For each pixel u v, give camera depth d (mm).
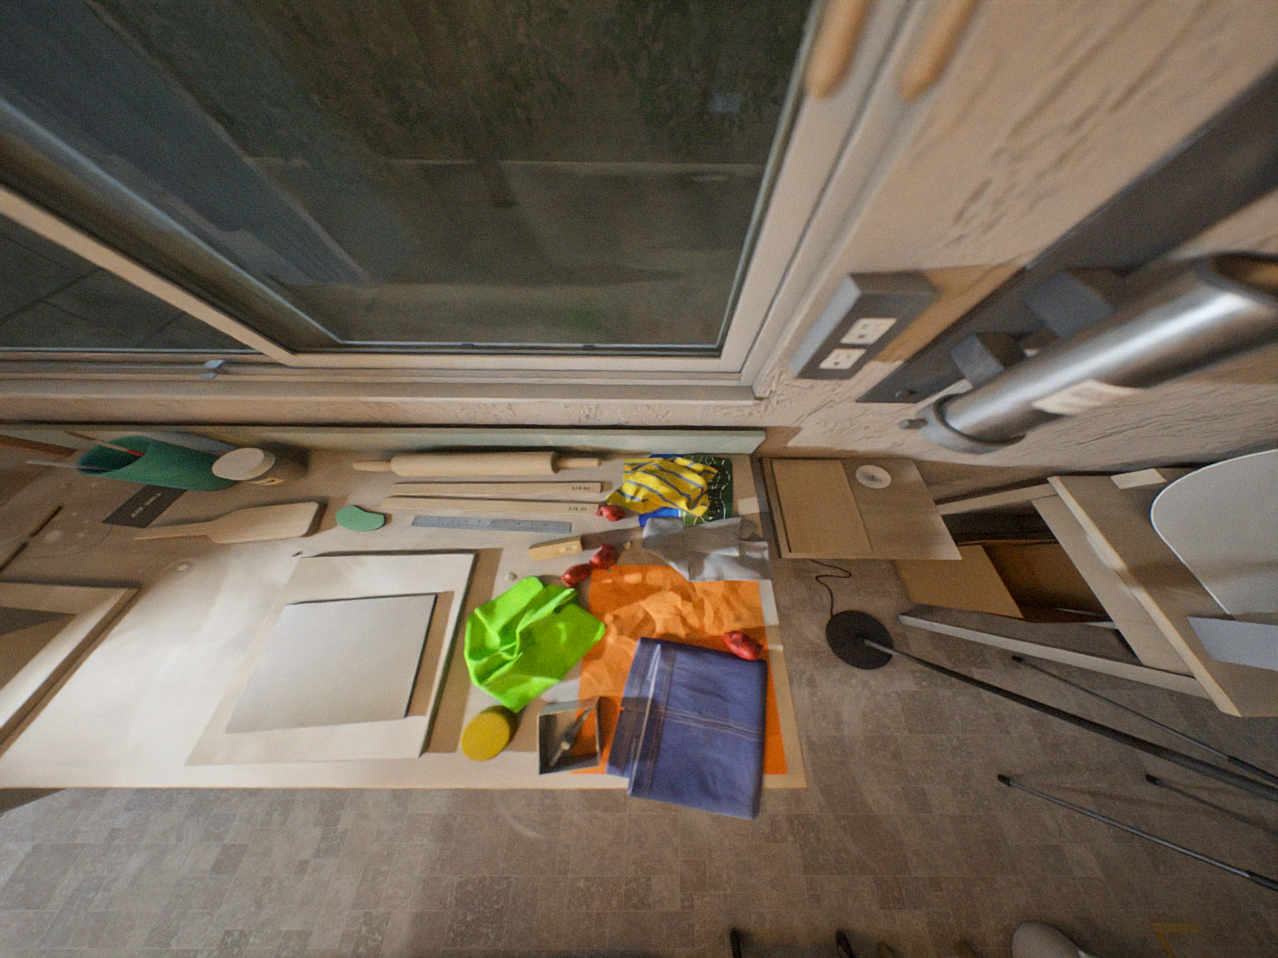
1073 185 187
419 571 454
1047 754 991
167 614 432
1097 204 197
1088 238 213
